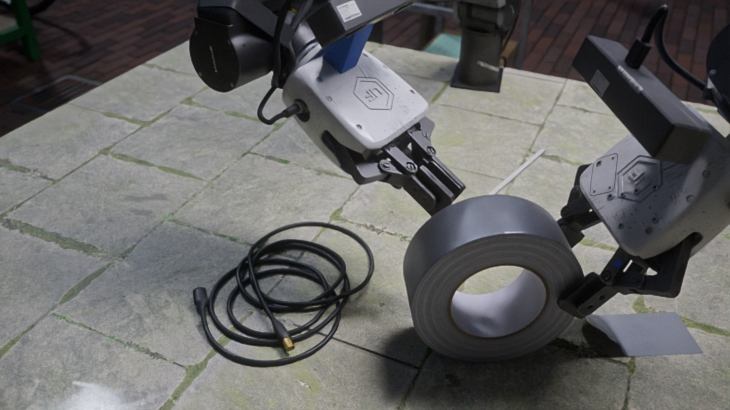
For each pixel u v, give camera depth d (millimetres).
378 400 531
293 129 907
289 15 583
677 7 3728
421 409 524
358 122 545
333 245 696
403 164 560
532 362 568
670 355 578
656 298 639
